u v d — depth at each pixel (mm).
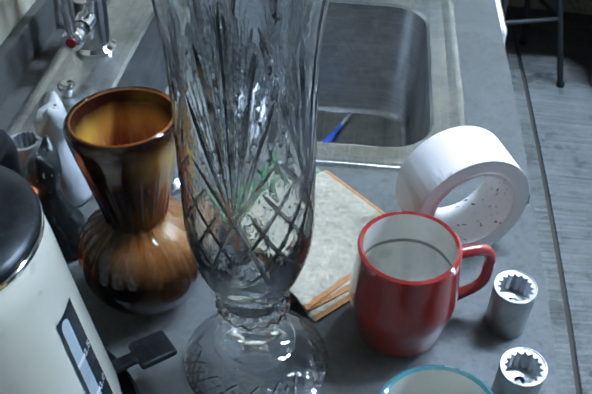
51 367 441
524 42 2769
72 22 870
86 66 941
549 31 2863
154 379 607
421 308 574
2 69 873
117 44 980
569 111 2469
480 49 984
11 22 919
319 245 685
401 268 656
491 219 707
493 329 639
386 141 1118
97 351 499
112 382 524
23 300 409
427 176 656
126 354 574
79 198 747
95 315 654
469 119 868
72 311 458
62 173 727
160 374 610
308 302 652
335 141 1117
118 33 1001
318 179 752
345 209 720
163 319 652
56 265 440
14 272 398
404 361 622
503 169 653
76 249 693
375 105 1165
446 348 632
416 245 637
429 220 612
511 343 635
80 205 757
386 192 775
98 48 953
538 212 2106
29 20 935
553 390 599
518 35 2830
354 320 654
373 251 634
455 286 585
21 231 411
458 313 660
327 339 639
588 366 1718
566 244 2014
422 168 664
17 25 927
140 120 602
